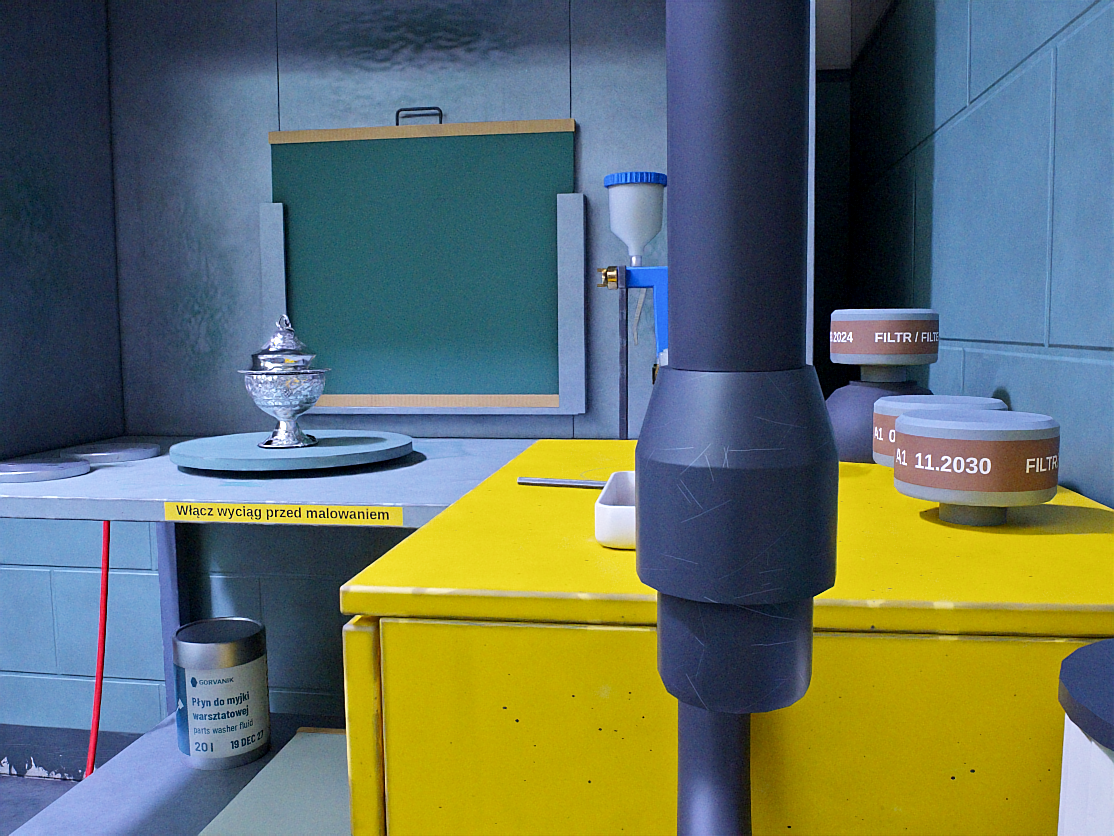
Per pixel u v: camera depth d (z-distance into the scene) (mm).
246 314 1790
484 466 1399
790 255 209
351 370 1745
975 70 977
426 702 460
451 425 1755
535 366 1697
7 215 1517
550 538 561
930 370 1173
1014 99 857
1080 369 711
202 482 1275
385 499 1139
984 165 949
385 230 1711
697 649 218
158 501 1155
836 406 873
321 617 2020
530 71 1674
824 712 434
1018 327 850
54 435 1638
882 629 427
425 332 1719
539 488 733
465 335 1709
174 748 1825
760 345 209
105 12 1766
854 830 437
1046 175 779
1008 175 876
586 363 1697
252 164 1760
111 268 1800
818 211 1802
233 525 2028
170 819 1556
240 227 1775
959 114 1039
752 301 207
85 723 2126
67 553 2090
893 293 1393
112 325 1805
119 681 2103
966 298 1016
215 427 1820
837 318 874
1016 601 422
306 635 2029
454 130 1675
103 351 1777
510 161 1669
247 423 1810
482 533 576
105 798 1625
